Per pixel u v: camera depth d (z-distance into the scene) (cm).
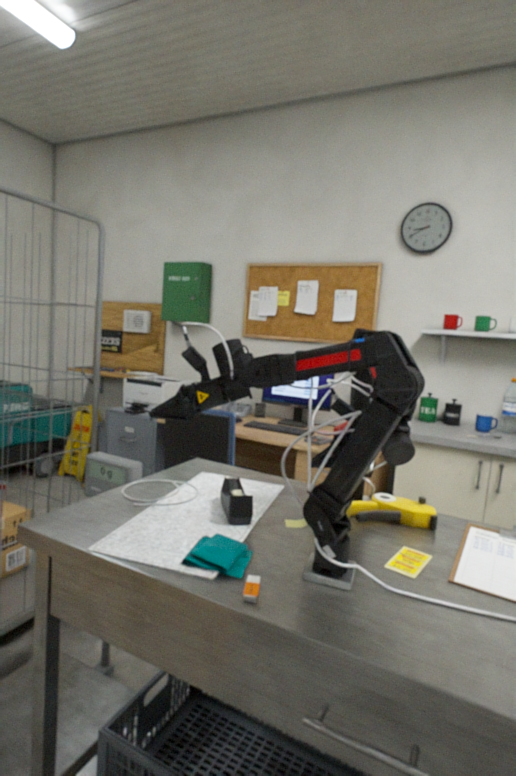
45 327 437.1
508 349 264.7
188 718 130.0
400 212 287.3
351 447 75.3
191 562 80.8
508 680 58.4
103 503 106.1
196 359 87.0
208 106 328.6
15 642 184.9
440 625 68.9
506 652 63.8
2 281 393.6
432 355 284.0
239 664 72.8
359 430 74.5
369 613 70.6
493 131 261.1
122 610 84.0
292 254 322.5
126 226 390.5
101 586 86.1
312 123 309.8
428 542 98.0
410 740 60.9
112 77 299.7
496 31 229.0
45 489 353.0
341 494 76.7
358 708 64.0
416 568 85.7
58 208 167.5
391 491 301.0
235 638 72.9
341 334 308.4
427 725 59.8
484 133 263.3
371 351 72.7
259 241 333.7
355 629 66.4
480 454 225.0
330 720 66.1
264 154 327.5
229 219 344.0
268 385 82.7
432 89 274.4
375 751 59.1
